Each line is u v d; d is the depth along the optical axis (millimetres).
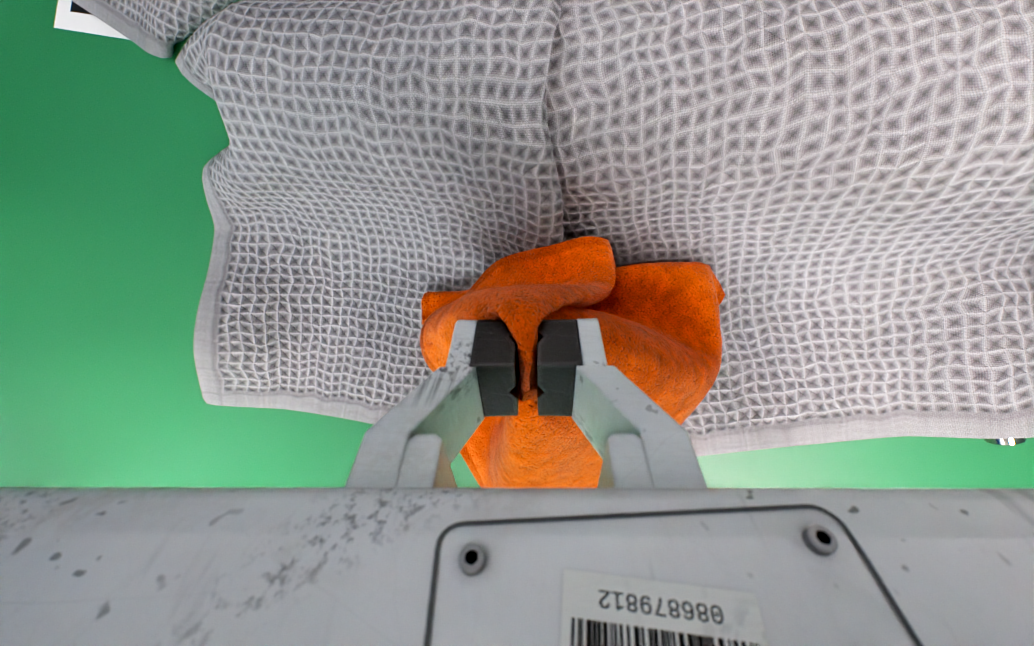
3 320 251
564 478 141
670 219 152
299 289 201
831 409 170
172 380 230
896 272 156
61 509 50
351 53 129
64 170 240
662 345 137
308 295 203
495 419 190
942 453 166
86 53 235
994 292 147
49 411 246
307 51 131
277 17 135
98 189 236
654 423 66
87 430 242
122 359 236
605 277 142
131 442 236
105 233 236
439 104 126
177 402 230
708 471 182
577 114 122
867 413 167
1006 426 149
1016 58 99
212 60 138
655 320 166
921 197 122
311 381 211
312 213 185
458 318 108
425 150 139
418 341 201
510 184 136
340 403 209
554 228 148
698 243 163
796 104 110
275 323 199
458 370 78
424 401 71
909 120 107
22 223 246
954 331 153
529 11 112
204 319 189
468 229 174
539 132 119
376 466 61
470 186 147
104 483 241
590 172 134
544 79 113
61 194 240
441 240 184
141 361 234
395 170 148
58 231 242
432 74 123
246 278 193
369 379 206
